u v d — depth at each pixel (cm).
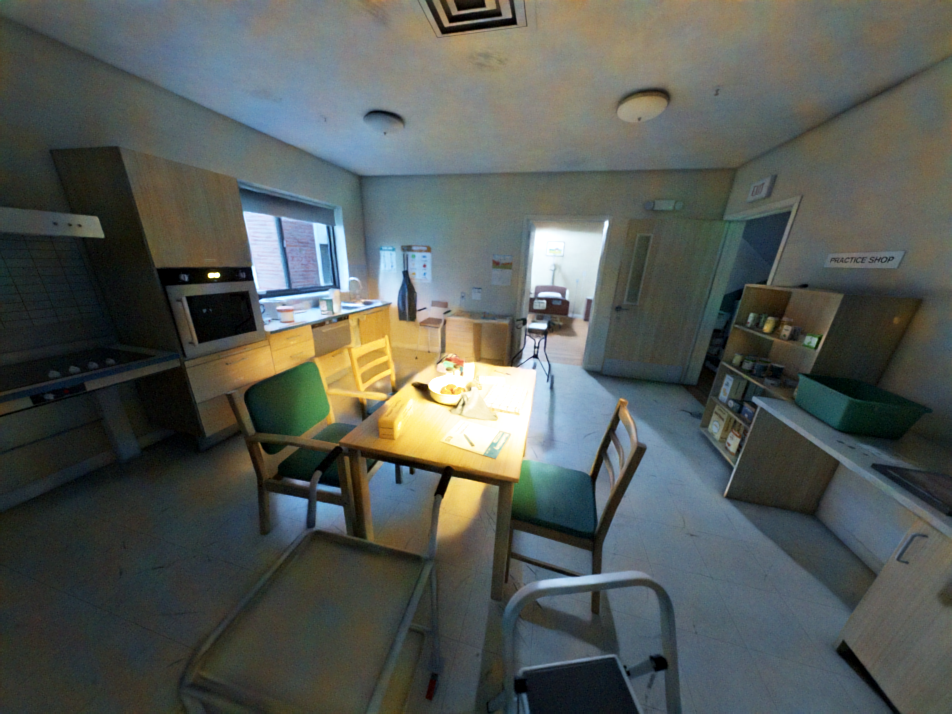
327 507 186.1
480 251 434.4
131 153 167.8
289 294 366.7
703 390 392.6
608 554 163.9
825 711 108.6
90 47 178.5
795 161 251.7
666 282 374.2
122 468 210.8
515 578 149.4
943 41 145.5
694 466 240.4
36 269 175.8
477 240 430.7
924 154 161.3
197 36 165.1
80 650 115.9
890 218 174.2
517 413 156.3
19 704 101.8
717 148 285.2
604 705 75.2
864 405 139.5
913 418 135.9
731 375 260.3
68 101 180.1
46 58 170.9
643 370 413.6
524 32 150.9
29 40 165.0
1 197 162.3
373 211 455.2
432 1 135.0
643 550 167.2
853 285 191.0
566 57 168.7
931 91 161.5
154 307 194.2
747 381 254.4
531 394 183.1
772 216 662.6
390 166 389.5
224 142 264.1
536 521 130.1
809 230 229.4
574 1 132.5
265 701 58.1
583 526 127.8
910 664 100.7
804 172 240.8
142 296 193.8
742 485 202.8
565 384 391.9
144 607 130.6
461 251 441.1
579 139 278.8
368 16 146.0
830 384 171.1
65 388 153.5
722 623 134.3
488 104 223.4
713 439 265.9
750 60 164.5
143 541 159.6
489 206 412.8
